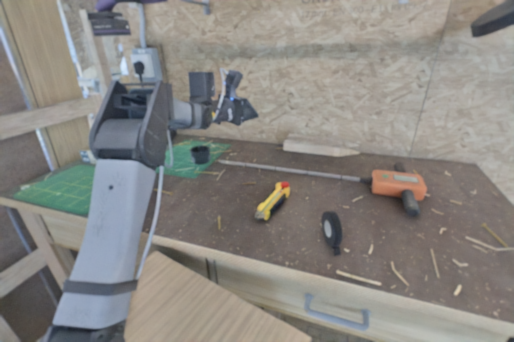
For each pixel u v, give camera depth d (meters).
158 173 0.851
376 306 0.485
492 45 0.724
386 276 0.466
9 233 0.902
